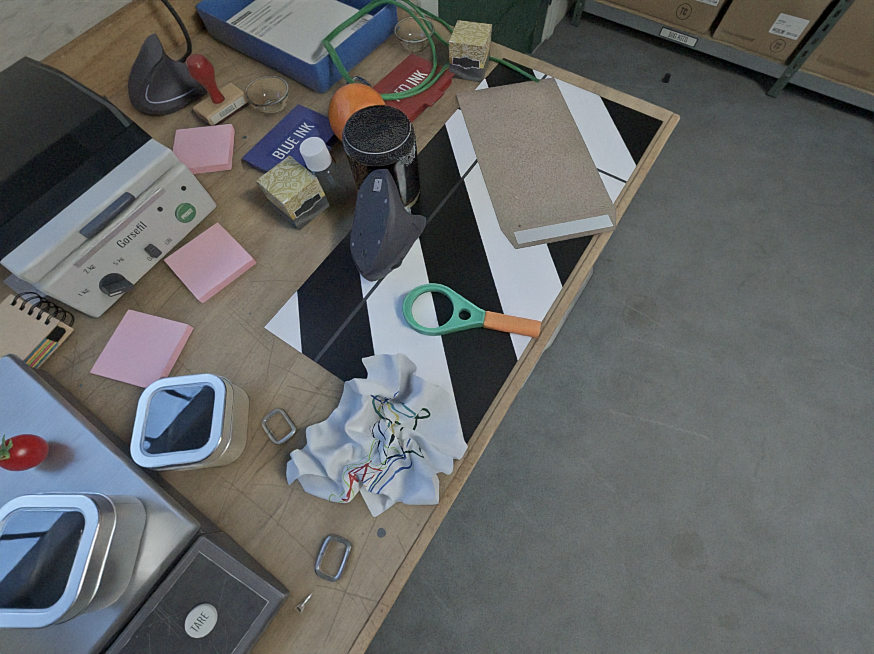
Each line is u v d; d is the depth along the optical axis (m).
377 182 0.423
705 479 1.213
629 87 1.880
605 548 1.147
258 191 0.531
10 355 0.392
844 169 1.664
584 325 1.416
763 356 1.359
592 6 1.956
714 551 1.139
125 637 0.307
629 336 1.397
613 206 0.506
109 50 0.578
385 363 0.395
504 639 1.069
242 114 0.587
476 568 1.134
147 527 0.329
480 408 0.411
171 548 0.323
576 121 0.565
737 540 1.148
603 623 1.079
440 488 0.384
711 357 1.361
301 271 0.481
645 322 1.416
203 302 0.467
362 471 0.356
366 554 0.364
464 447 0.390
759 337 1.386
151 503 0.336
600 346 1.385
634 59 1.955
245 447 0.403
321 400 0.420
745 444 1.250
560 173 0.527
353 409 0.412
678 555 1.137
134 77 0.546
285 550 0.366
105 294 0.446
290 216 0.479
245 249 0.495
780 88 1.797
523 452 1.254
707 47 1.830
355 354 0.437
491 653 1.058
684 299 1.448
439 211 0.509
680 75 1.905
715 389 1.318
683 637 1.063
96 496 0.298
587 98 0.583
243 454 0.400
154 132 0.577
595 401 1.311
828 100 1.821
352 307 0.459
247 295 0.470
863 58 1.592
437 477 0.384
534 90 0.590
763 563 1.125
